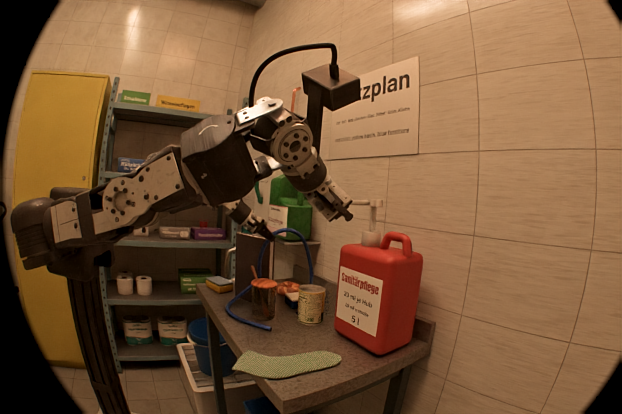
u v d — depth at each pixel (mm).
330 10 1214
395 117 871
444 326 680
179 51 1844
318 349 648
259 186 1381
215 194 344
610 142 380
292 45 1489
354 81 340
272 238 803
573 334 403
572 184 455
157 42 1725
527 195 543
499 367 530
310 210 1136
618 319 322
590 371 340
